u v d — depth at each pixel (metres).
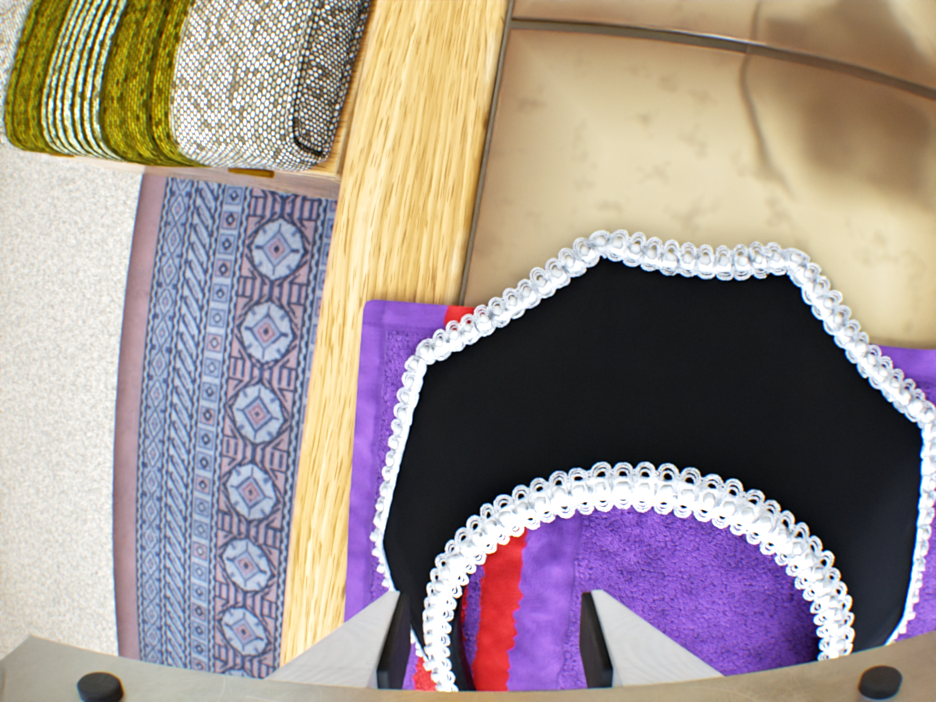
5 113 0.580
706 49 0.226
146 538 1.032
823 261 0.217
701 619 0.229
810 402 0.198
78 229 1.079
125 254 1.038
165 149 0.526
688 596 0.231
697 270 0.224
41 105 0.550
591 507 0.197
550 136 0.246
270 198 0.934
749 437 0.192
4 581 1.212
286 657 0.290
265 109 0.471
